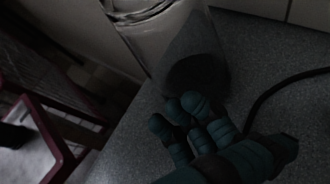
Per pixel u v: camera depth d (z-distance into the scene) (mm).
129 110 261
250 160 75
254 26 243
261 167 75
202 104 120
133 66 1002
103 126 705
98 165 246
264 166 77
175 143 140
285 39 223
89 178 243
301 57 209
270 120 197
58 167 313
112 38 742
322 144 174
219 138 116
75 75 1661
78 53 1740
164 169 216
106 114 1206
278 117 196
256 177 74
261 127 198
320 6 184
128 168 231
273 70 215
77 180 1105
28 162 339
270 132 193
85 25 784
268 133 194
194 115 124
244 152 79
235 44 243
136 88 1389
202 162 70
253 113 200
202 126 126
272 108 201
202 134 132
